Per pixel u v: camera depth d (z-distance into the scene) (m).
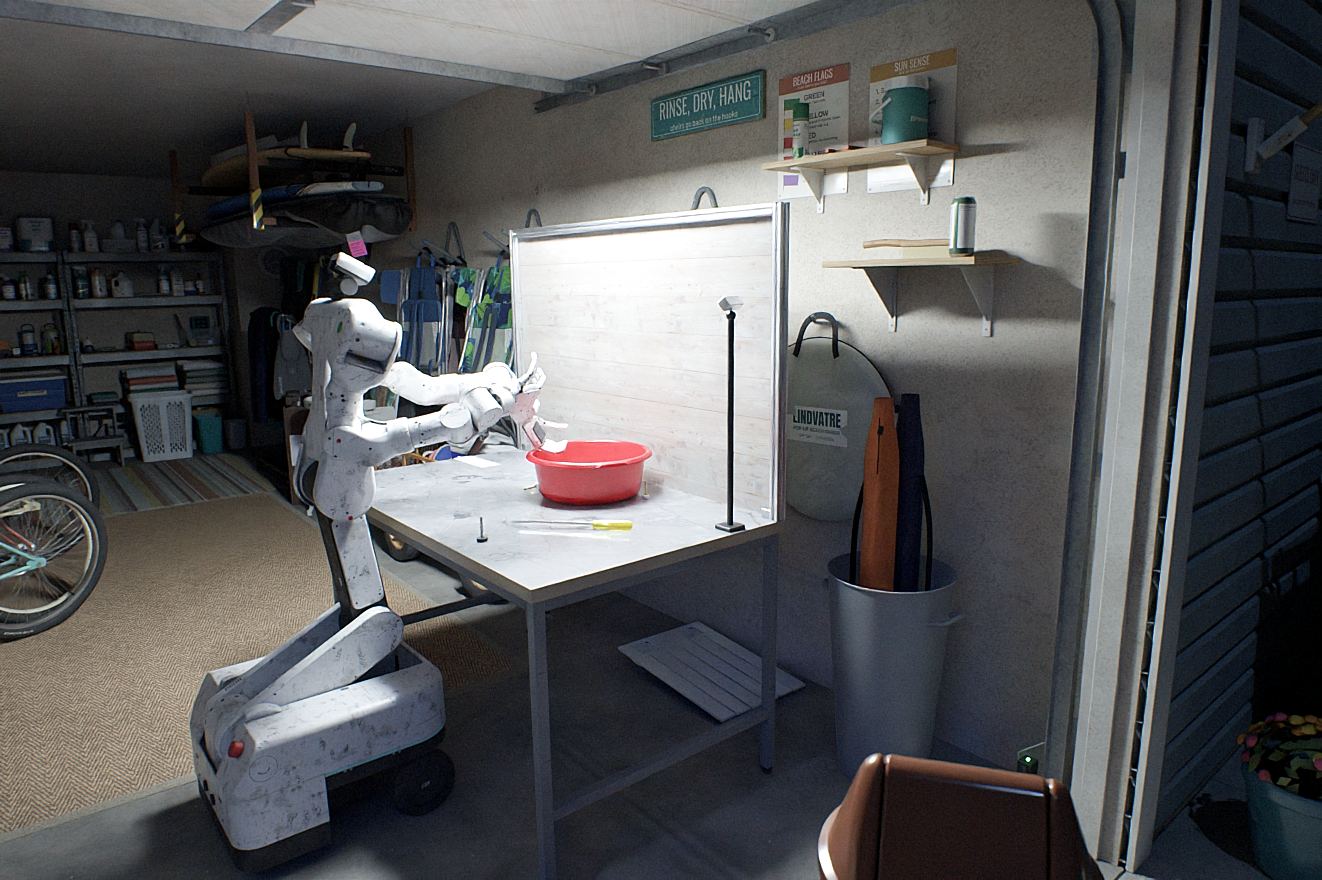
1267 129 1.993
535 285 3.209
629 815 2.307
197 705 2.322
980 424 2.429
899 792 0.997
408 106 4.715
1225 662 2.363
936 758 2.560
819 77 2.708
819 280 2.821
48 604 3.698
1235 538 2.260
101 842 2.185
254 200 4.326
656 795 2.397
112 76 3.861
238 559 4.487
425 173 5.031
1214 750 2.410
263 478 6.384
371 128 5.358
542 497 2.639
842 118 2.660
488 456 3.272
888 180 2.559
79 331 7.258
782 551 3.113
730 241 2.386
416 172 5.126
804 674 3.103
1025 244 2.257
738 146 3.030
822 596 2.987
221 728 2.091
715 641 3.281
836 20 2.439
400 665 2.560
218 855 2.141
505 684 3.076
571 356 3.080
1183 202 1.772
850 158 2.493
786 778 2.471
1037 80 2.174
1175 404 1.875
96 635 3.503
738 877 2.057
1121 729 2.015
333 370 2.000
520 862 2.119
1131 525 1.926
